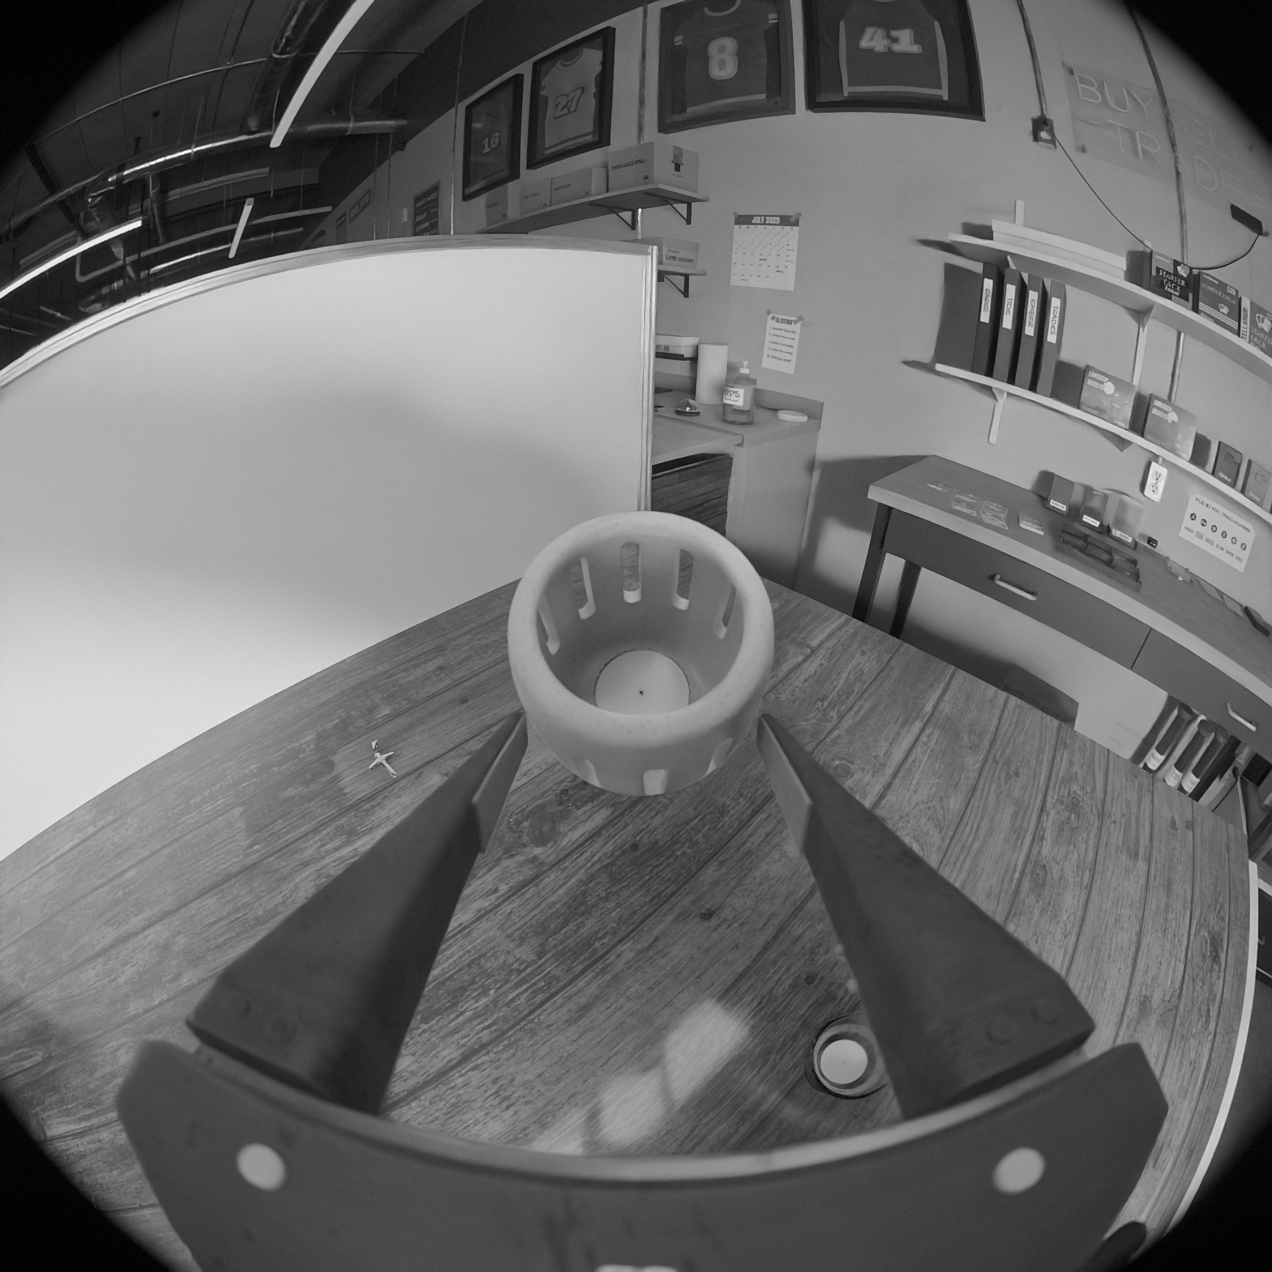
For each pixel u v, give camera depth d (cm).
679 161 140.3
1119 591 77.4
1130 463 100.2
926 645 178.6
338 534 61.5
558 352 74.2
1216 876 32.6
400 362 57.2
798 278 151.8
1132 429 95.5
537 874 44.5
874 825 9.8
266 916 36.2
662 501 134.0
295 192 385.0
